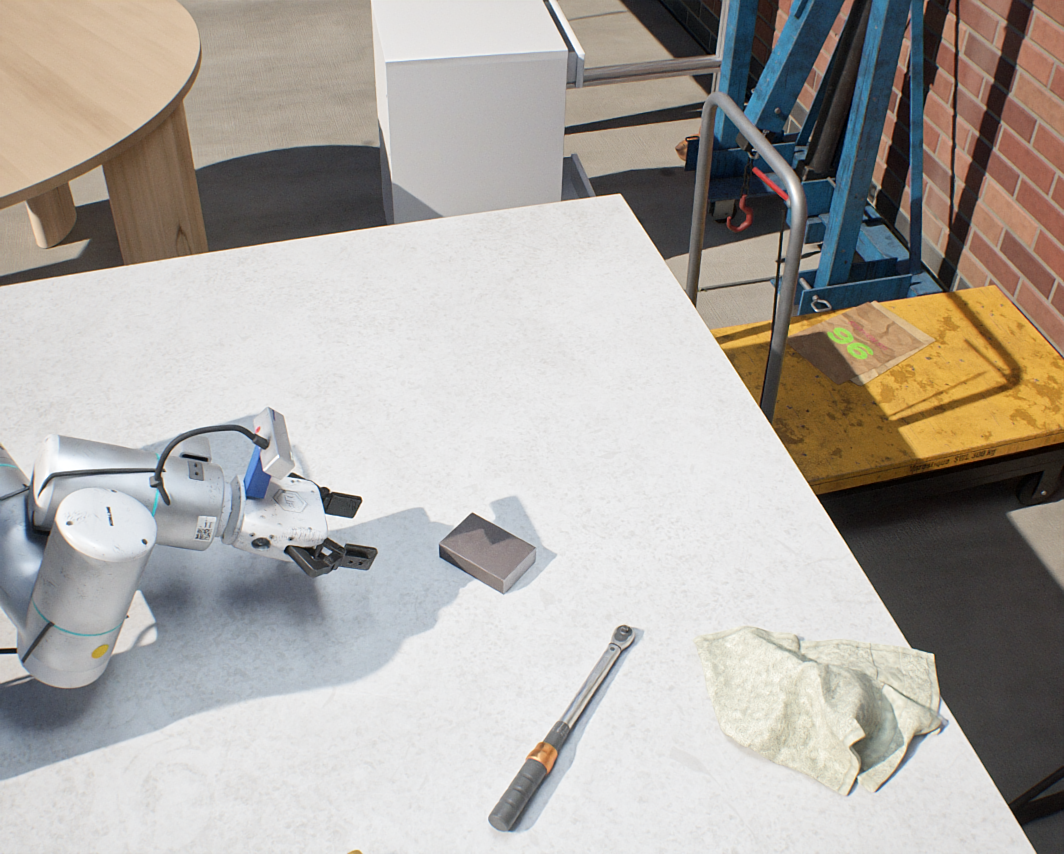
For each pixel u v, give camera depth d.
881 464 2.317
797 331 2.623
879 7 2.433
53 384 1.695
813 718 1.273
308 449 1.612
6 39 2.627
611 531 1.519
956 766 1.274
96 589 1.127
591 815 1.222
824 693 1.247
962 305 2.720
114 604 1.153
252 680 1.332
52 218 3.256
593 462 1.611
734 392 1.727
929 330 2.644
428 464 1.598
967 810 1.233
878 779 1.250
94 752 1.252
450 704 1.319
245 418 1.654
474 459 1.608
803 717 1.273
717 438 1.654
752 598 1.444
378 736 1.285
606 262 1.959
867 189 2.732
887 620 1.424
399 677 1.343
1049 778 1.989
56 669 1.181
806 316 2.665
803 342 2.590
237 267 1.920
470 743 1.283
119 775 1.233
